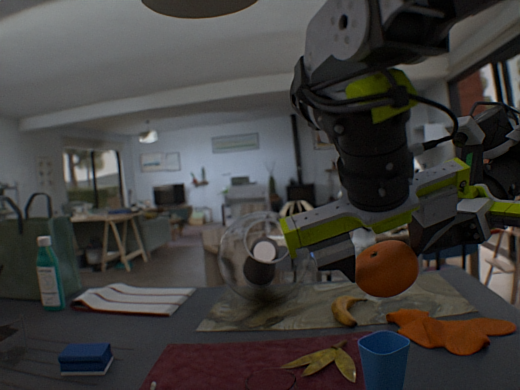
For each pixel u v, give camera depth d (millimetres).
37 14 2394
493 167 412
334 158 9224
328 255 317
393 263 341
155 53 3674
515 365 473
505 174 399
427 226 324
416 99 238
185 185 9879
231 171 9668
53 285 965
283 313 863
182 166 9898
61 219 1157
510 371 462
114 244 5726
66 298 1084
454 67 4421
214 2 773
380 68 251
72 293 1125
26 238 1064
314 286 1042
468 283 873
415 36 237
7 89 4078
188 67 4317
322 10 268
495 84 3520
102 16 2640
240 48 3829
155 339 768
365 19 221
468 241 371
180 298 1026
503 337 568
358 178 286
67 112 5647
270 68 4739
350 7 235
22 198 5803
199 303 994
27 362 643
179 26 3060
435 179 314
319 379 552
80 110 5603
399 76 249
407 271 337
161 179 9999
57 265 984
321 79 301
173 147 9947
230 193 7005
